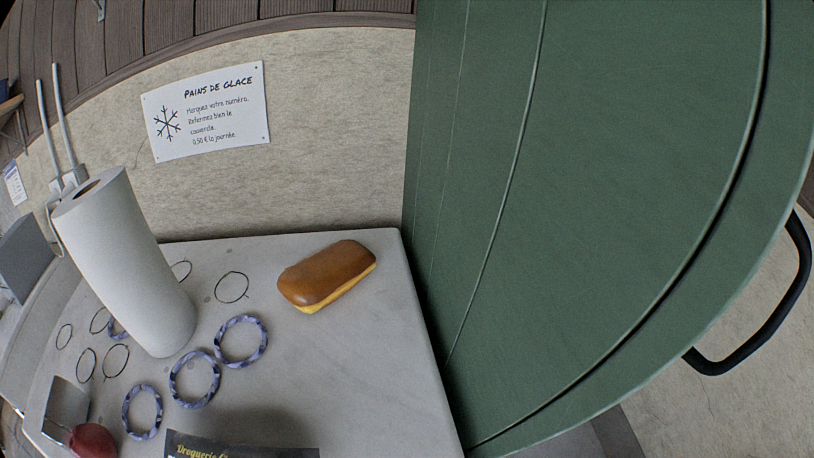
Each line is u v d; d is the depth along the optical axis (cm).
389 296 36.2
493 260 19.6
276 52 33.6
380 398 24.4
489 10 14.8
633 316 7.7
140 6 15.8
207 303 30.4
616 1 5.5
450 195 28.0
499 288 18.8
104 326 20.7
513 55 13.6
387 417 22.8
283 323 30.4
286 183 49.4
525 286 15.5
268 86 36.9
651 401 56.2
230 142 40.4
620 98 7.3
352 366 27.2
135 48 20.9
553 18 9.3
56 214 7.8
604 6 6.2
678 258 5.8
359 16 33.1
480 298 22.2
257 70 34.1
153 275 19.6
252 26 29.1
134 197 17.2
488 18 15.2
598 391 8.9
